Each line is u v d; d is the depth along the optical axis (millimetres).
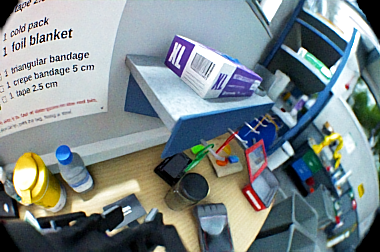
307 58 435
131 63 198
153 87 161
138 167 406
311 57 413
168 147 155
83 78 188
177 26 228
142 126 427
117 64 222
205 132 193
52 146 222
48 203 133
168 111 139
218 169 518
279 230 518
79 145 296
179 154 486
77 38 126
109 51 186
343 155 1326
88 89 212
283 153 1523
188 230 314
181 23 226
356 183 845
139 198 334
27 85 95
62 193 199
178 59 210
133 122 385
